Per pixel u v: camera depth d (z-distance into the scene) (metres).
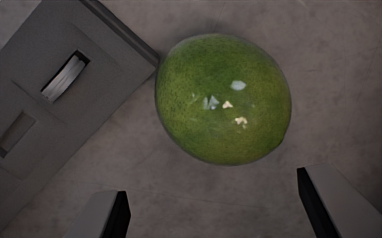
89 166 0.237
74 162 0.236
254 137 0.175
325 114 0.236
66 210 0.246
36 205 0.244
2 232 0.248
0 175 0.209
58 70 0.199
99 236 0.092
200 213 0.252
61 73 0.180
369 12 0.219
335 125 0.239
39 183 0.214
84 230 0.095
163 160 0.239
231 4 0.213
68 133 0.206
